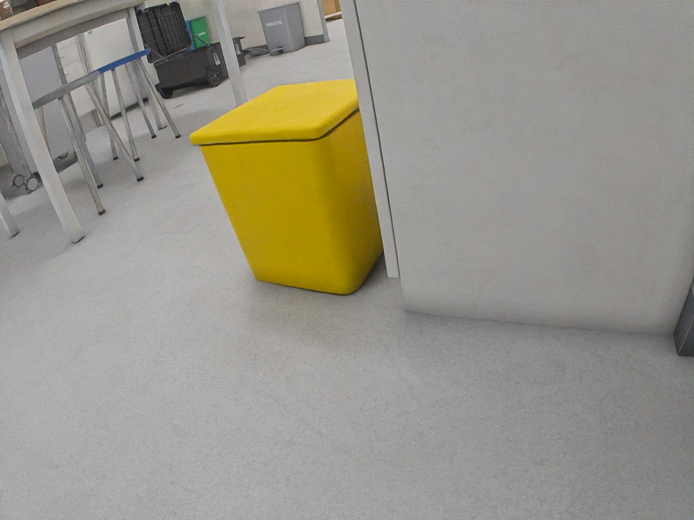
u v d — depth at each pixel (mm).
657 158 402
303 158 594
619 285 516
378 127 521
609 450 418
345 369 613
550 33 377
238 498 465
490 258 574
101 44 2566
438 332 639
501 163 490
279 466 498
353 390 580
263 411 573
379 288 746
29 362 731
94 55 2535
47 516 438
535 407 497
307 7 3545
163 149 1745
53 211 1468
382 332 660
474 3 389
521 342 589
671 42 319
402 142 522
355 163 663
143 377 659
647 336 535
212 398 605
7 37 786
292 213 670
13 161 1888
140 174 1462
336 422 541
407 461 477
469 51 425
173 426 569
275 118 621
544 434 463
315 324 701
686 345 474
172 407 599
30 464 517
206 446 535
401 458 482
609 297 533
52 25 922
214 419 572
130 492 478
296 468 493
